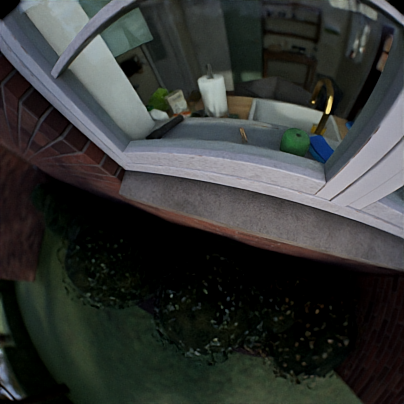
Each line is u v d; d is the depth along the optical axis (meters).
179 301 0.677
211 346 0.558
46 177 2.272
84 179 0.715
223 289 0.708
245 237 0.739
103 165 0.360
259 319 0.604
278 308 0.662
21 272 1.623
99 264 0.690
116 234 0.906
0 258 1.030
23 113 0.107
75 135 0.242
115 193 0.801
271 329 0.643
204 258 1.347
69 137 0.228
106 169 0.376
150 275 0.981
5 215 1.249
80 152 0.282
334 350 0.326
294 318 0.574
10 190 1.325
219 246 1.353
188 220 0.816
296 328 0.549
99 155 0.335
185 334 0.576
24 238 1.817
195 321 0.589
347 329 0.373
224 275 0.814
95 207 1.979
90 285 0.639
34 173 1.902
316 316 0.524
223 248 1.338
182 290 0.725
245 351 0.934
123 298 0.798
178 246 1.445
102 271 0.666
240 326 0.612
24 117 0.122
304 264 1.099
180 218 0.849
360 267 0.545
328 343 0.368
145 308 1.287
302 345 0.451
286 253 0.880
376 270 0.476
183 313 0.623
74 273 0.604
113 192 0.791
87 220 1.301
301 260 1.065
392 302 0.316
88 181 0.733
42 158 0.534
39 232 2.280
